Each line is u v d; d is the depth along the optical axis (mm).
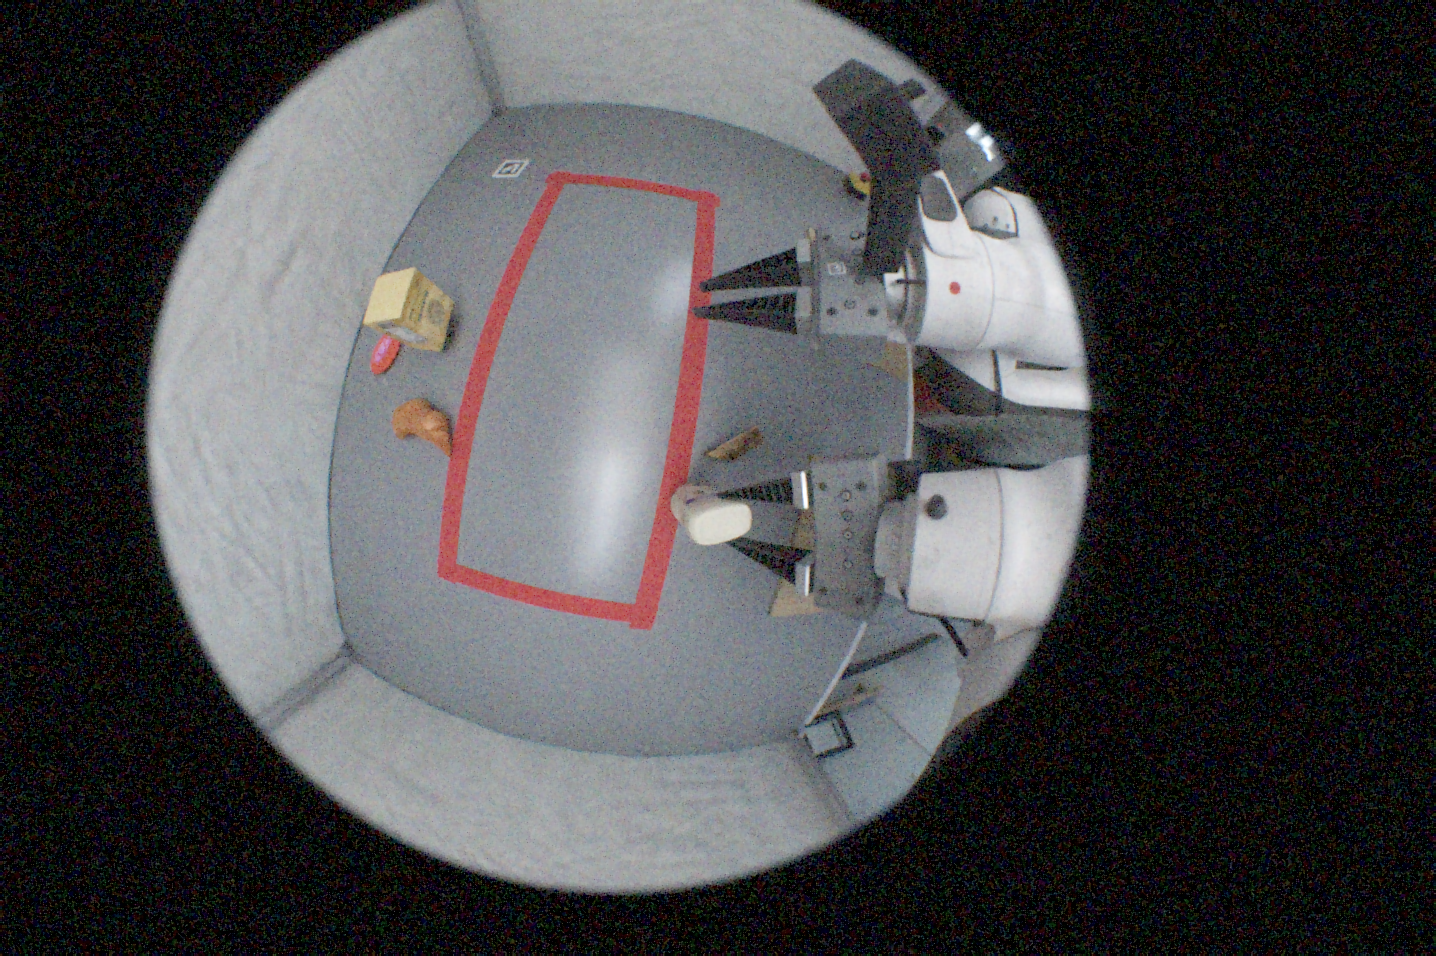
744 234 417
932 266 72
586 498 382
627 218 415
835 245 135
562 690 356
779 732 343
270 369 215
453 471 382
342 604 355
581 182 422
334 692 219
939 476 82
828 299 135
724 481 386
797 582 158
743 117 412
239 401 163
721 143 441
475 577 370
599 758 322
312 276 246
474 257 408
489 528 377
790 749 299
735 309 196
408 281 251
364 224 308
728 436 390
